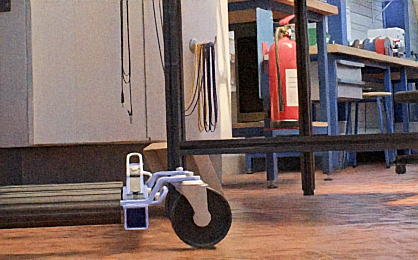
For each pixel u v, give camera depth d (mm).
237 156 6060
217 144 2485
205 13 3706
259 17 4000
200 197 1815
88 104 2971
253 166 6256
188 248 1826
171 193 2213
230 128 3824
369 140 2301
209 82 3523
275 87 3907
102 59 3057
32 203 1777
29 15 2756
